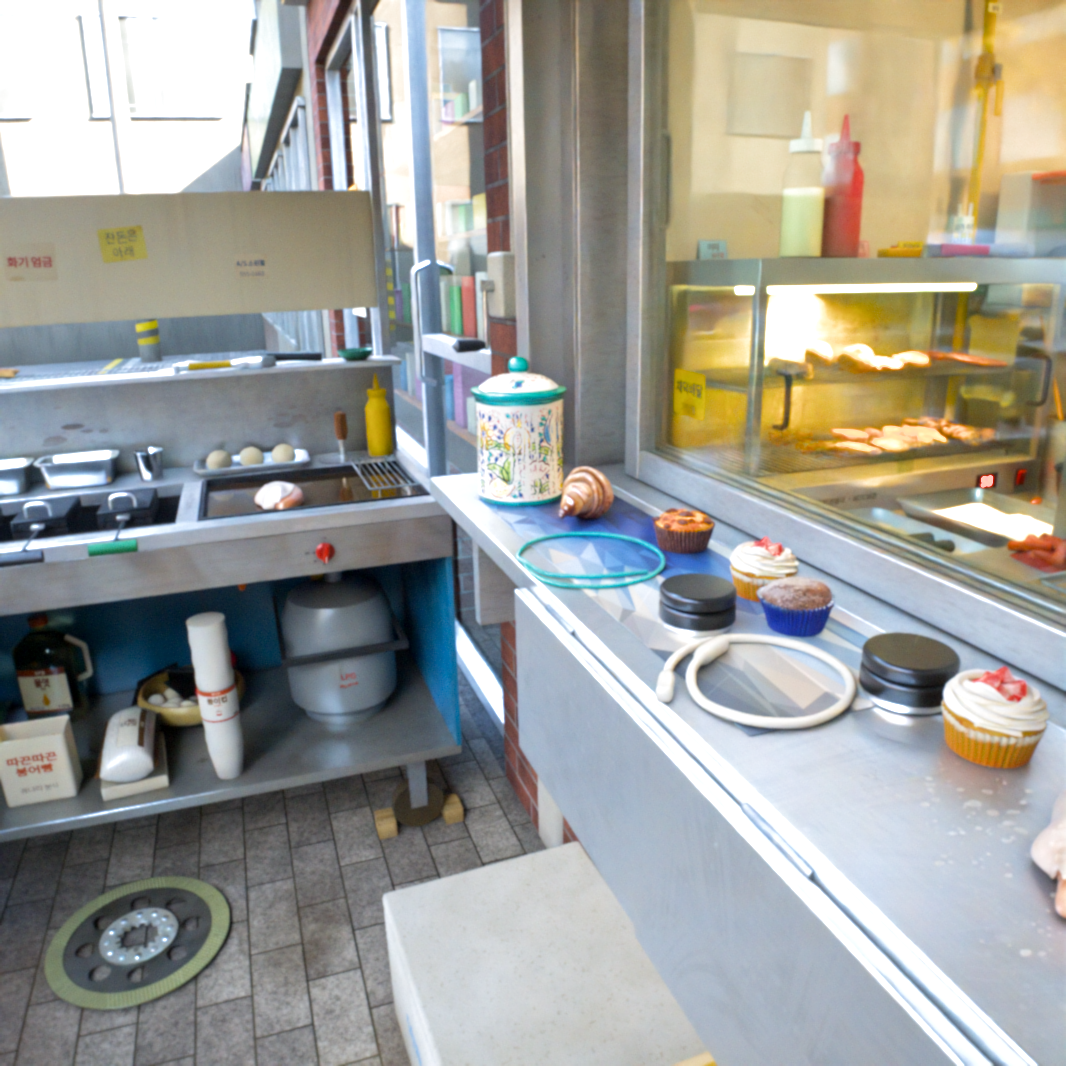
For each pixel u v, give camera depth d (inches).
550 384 45.00
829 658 26.51
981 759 20.91
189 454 79.04
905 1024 14.83
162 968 59.21
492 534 40.94
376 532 64.00
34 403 73.25
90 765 70.18
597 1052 41.38
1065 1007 13.81
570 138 48.54
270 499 64.93
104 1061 52.01
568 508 41.35
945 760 21.30
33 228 69.16
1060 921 15.75
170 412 77.40
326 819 76.80
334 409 82.45
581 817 30.86
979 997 14.16
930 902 16.47
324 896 67.01
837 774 20.91
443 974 46.51
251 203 74.42
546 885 53.37
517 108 47.61
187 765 70.11
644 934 26.37
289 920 64.44
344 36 135.92
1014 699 20.83
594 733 28.51
